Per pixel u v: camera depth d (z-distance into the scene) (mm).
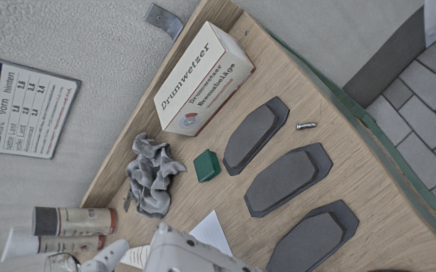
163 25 417
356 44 675
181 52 417
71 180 611
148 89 455
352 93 875
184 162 461
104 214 602
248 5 457
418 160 842
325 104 288
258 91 362
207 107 396
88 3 342
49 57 373
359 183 249
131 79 473
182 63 388
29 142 466
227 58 333
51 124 462
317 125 291
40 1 309
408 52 835
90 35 381
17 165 497
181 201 450
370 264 225
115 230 615
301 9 512
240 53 364
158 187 449
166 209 469
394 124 928
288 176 289
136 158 575
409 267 203
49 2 314
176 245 138
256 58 374
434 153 813
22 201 586
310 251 257
